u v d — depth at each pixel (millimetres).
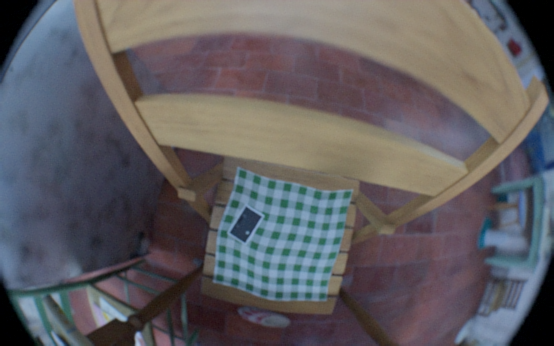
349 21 58
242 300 344
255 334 682
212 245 367
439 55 51
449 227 776
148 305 292
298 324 696
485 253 701
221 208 382
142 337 284
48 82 111
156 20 62
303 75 949
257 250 366
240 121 132
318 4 54
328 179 395
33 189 124
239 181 392
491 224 703
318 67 962
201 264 705
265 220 378
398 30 52
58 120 181
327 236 372
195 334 617
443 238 764
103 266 382
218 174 374
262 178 394
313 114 122
